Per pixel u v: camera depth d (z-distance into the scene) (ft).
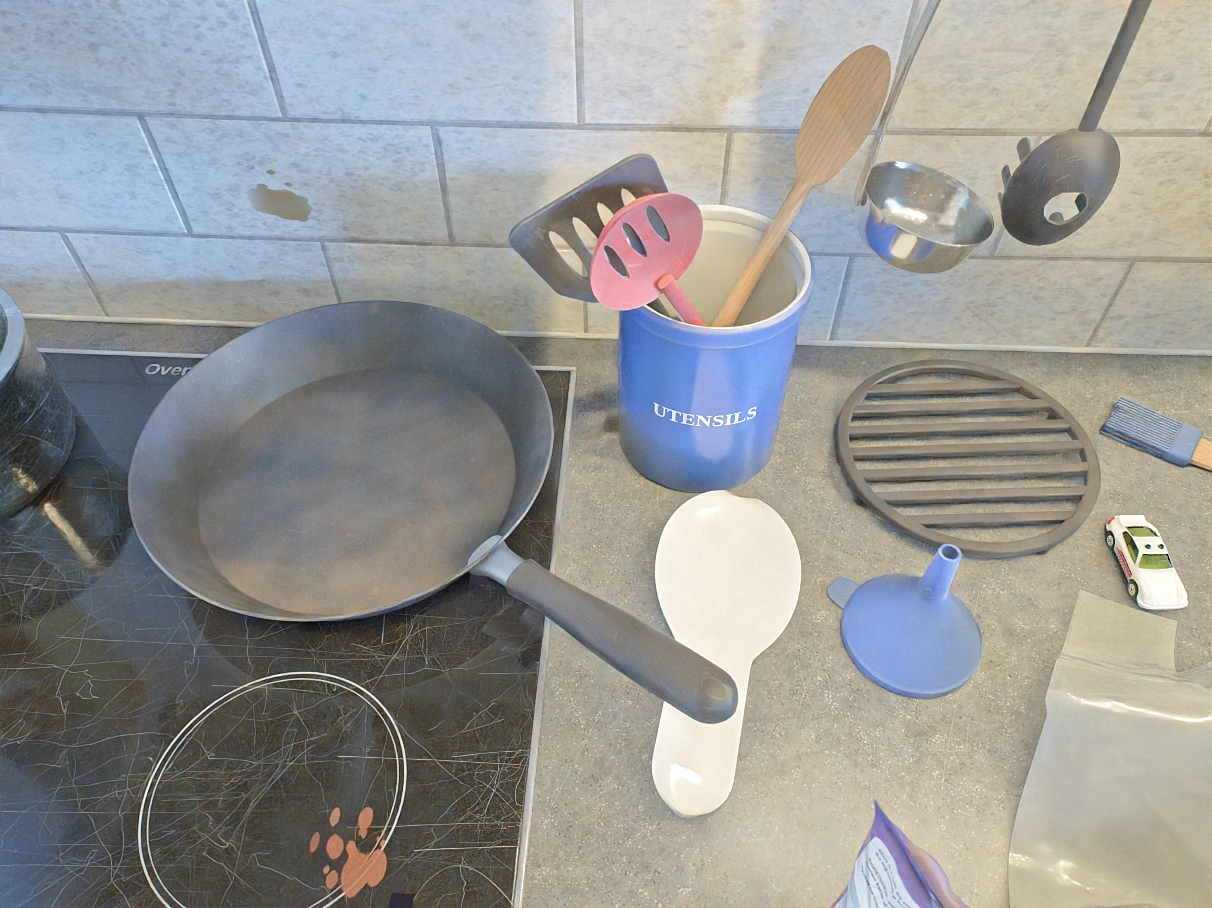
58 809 1.755
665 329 1.837
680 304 1.743
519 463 2.219
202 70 2.042
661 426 2.071
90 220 2.369
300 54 1.999
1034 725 1.853
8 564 2.096
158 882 1.671
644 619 2.008
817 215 2.228
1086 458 2.201
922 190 2.049
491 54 1.972
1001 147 2.071
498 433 2.299
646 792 1.775
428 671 1.916
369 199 2.267
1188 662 1.936
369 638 1.966
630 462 2.267
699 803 1.746
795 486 2.231
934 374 2.458
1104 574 2.069
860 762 1.808
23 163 2.254
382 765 1.795
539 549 2.101
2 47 2.035
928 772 1.795
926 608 1.825
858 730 1.848
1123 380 2.436
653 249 1.601
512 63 1.984
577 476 2.257
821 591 2.047
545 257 1.513
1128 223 2.203
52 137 2.194
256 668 1.926
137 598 2.035
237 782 1.779
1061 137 1.810
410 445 2.278
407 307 2.386
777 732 1.847
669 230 1.572
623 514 2.184
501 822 1.724
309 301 2.531
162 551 1.948
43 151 2.224
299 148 2.172
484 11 1.905
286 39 1.976
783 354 1.951
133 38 1.998
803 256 1.948
